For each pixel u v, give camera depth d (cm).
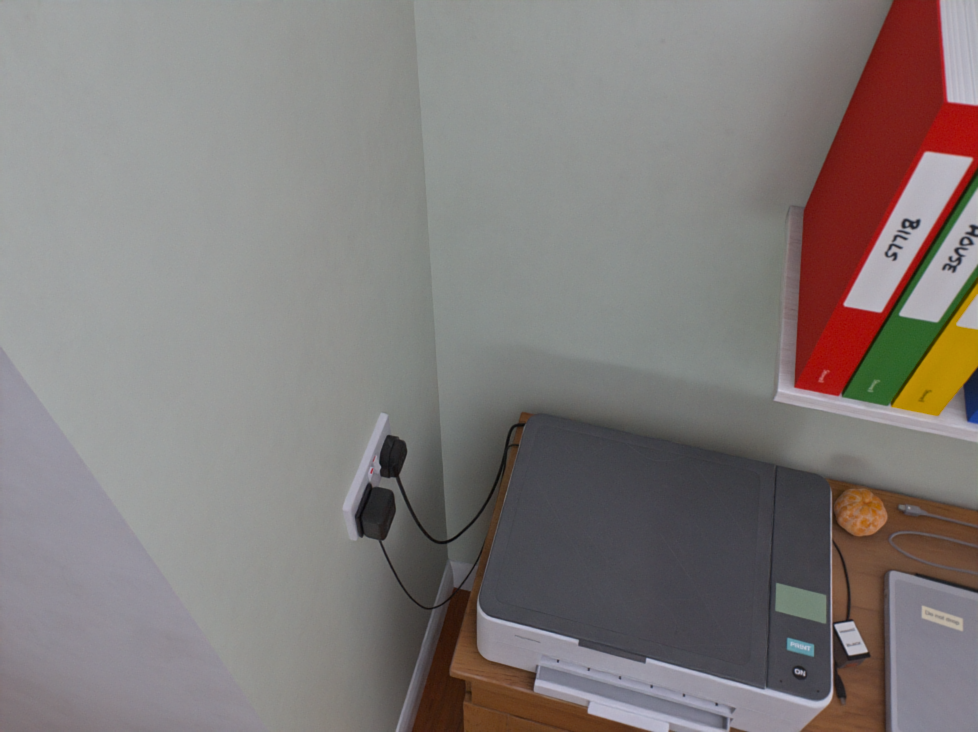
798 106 88.3
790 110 88.8
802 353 81.5
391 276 102.1
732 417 130.4
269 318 69.7
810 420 126.4
